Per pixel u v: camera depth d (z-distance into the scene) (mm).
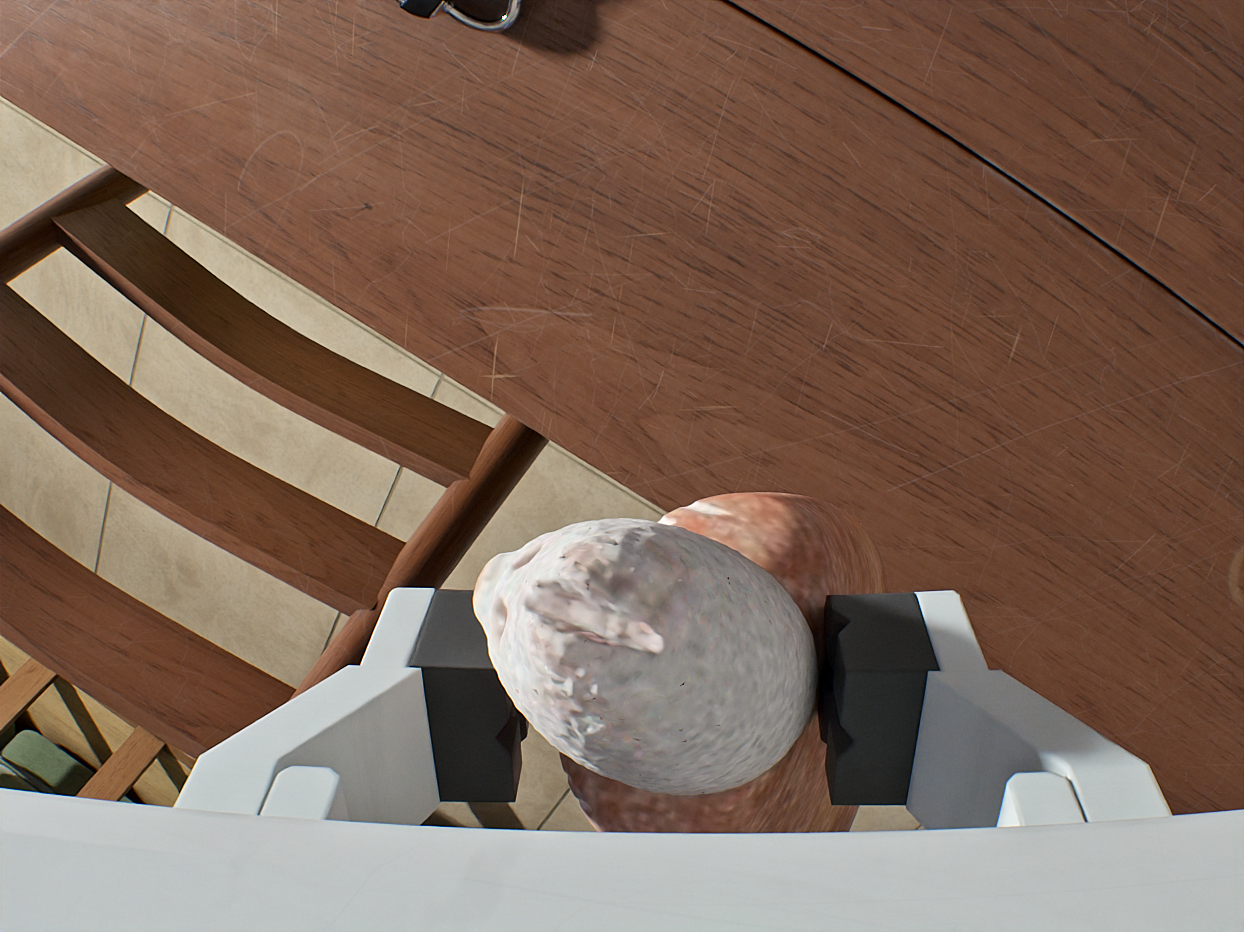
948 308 432
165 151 505
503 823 1868
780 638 103
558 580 92
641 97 427
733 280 454
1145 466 437
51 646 537
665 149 435
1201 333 403
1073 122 381
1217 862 71
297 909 70
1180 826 75
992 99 387
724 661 96
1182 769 504
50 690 1595
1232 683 473
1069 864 72
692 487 510
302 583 620
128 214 749
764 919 69
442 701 112
